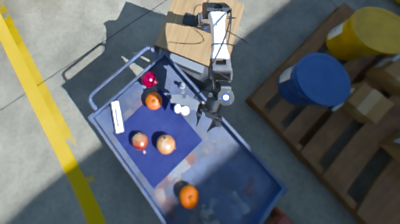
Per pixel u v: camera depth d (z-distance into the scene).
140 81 1.410
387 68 1.870
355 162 1.791
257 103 1.941
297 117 1.896
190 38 1.467
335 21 2.198
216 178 1.223
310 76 1.655
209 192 1.200
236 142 1.284
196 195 1.148
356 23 1.797
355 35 1.769
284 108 1.923
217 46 1.003
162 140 1.227
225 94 0.913
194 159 1.256
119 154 1.243
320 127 1.878
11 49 2.277
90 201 1.817
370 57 2.070
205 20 1.252
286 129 1.864
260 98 1.955
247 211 1.173
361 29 1.779
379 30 1.775
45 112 2.062
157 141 1.243
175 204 1.183
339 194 1.726
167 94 1.381
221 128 1.312
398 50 1.716
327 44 2.103
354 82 2.109
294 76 1.708
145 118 1.334
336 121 1.883
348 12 2.230
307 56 1.704
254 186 1.208
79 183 1.861
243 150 1.269
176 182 1.218
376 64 2.022
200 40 1.461
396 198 1.745
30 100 2.100
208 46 1.447
